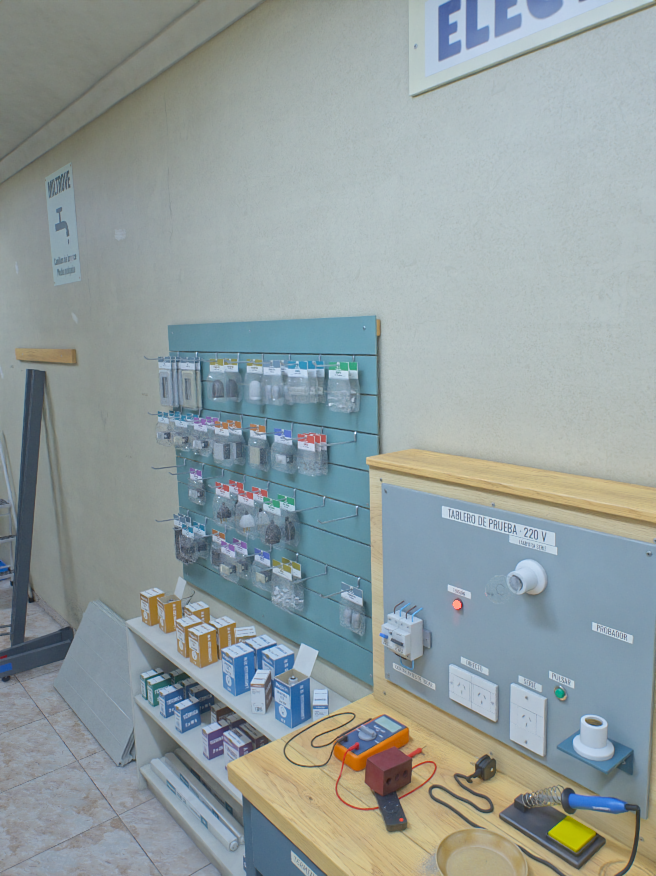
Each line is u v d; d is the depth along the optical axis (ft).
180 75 7.527
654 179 3.735
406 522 4.826
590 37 3.917
